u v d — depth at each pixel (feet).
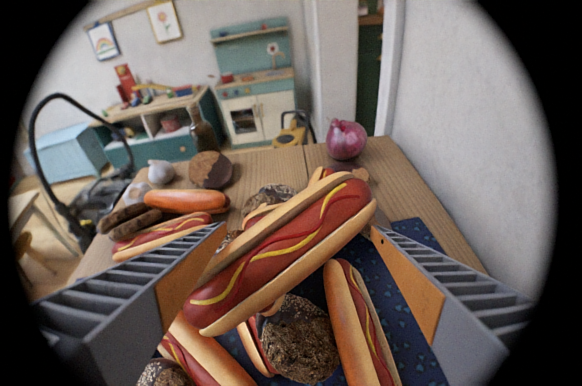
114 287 0.263
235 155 1.682
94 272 1.047
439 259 0.356
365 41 4.596
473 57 0.794
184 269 0.349
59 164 6.748
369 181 1.233
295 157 1.557
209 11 5.670
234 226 1.160
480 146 0.853
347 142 1.303
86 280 0.269
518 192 0.691
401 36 1.296
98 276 0.285
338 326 0.634
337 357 0.609
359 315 0.653
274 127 6.679
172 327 0.647
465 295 0.269
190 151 6.731
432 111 1.154
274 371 0.609
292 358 0.541
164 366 0.586
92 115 4.199
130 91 6.509
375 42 4.605
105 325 0.194
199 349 0.602
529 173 0.634
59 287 4.091
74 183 7.153
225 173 1.401
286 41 6.105
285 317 0.640
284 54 6.318
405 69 1.355
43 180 2.994
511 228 0.735
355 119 5.707
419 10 1.072
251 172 1.494
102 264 1.080
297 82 6.955
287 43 6.138
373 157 1.442
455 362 0.218
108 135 6.792
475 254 0.945
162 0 5.360
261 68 6.540
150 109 5.873
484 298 0.236
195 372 0.590
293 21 5.910
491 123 0.775
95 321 0.202
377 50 4.709
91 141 6.867
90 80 6.536
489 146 0.804
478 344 0.189
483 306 0.239
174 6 5.523
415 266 0.330
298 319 0.661
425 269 0.313
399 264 0.378
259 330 0.601
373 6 4.699
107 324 0.196
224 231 0.543
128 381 0.214
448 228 0.979
